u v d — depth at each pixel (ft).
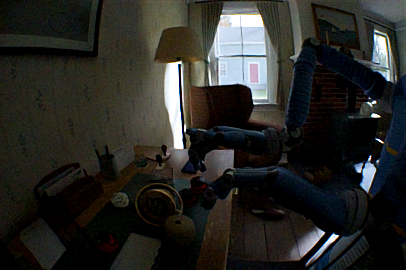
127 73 3.168
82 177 1.412
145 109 3.957
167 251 0.924
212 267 0.785
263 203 4.390
